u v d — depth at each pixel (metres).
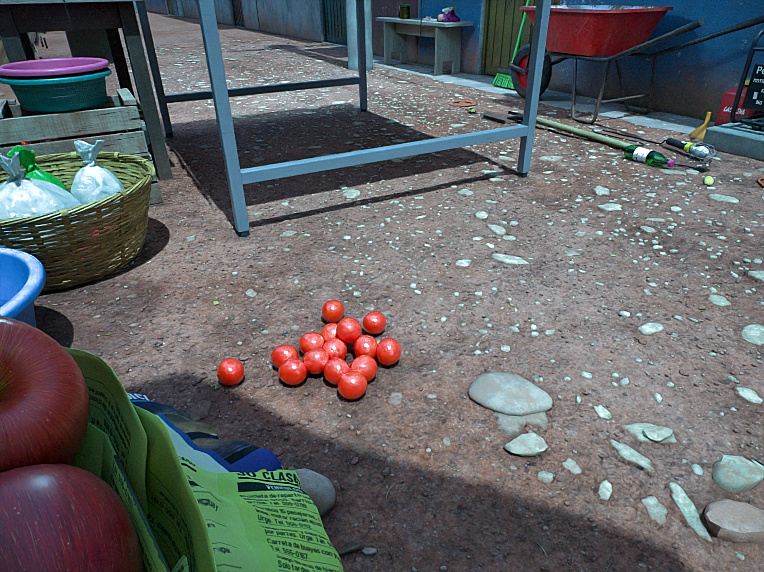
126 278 1.529
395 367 1.165
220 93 1.538
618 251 1.645
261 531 0.252
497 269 1.544
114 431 0.253
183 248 1.703
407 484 0.889
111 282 1.509
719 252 1.631
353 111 3.488
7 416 0.198
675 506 0.843
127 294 1.448
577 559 0.771
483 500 0.861
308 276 1.531
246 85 4.498
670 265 1.557
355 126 3.140
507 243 1.703
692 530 0.807
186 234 1.798
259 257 1.642
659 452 0.944
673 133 2.906
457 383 1.113
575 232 1.774
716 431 0.988
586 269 1.546
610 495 0.862
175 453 0.219
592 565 0.763
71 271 1.431
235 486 0.282
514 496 0.866
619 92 3.593
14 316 1.011
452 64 4.838
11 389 0.208
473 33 4.685
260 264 1.601
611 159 2.494
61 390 0.212
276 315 1.353
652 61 3.334
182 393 1.095
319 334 1.187
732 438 0.972
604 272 1.528
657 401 1.058
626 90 3.544
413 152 1.948
